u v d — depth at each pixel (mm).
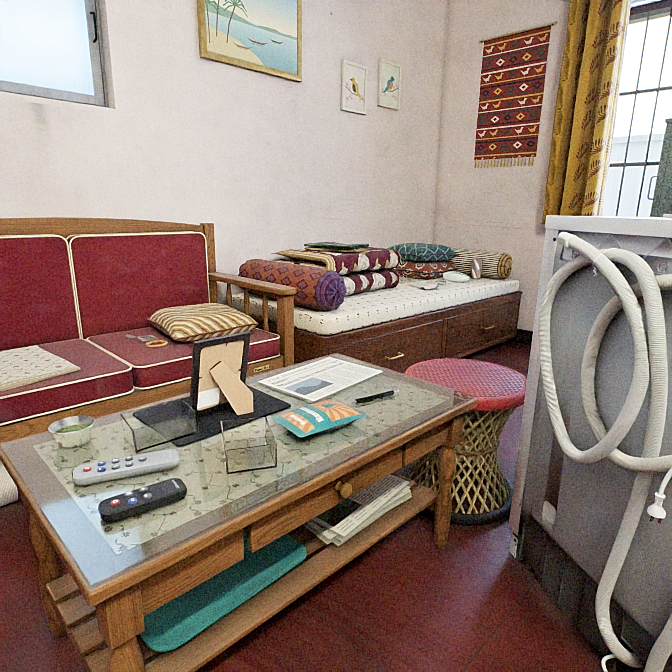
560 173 2853
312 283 2019
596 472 961
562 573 1089
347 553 1058
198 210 2289
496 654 990
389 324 2256
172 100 2104
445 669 955
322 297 2010
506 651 997
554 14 2835
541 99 2962
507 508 1429
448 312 2616
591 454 873
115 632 628
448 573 1207
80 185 1915
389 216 3278
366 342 2172
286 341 1952
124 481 800
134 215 2085
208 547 727
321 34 2592
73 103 1844
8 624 1036
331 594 1134
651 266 820
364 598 1124
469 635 1032
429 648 1000
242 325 1854
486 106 3213
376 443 949
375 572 1205
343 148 2863
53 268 1759
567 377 1026
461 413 1144
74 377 1427
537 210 3097
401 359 2390
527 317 3264
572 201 2811
